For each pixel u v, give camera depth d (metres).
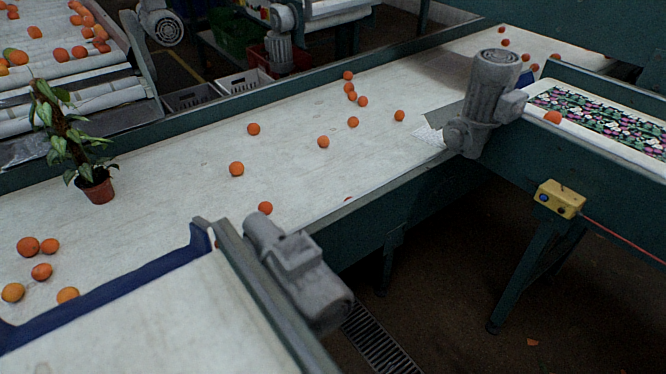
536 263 1.366
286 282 0.794
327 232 1.253
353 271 1.973
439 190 1.582
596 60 2.379
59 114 1.211
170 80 3.589
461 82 2.165
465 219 2.245
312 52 4.088
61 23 1.994
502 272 1.964
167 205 1.429
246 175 1.558
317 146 1.707
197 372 0.700
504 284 1.911
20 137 1.448
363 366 1.612
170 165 1.609
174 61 3.911
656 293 1.868
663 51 1.233
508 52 1.094
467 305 1.824
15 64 1.584
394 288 1.896
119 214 1.394
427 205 1.601
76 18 1.925
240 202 1.439
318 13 1.911
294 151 1.679
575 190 1.123
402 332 1.724
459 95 2.052
